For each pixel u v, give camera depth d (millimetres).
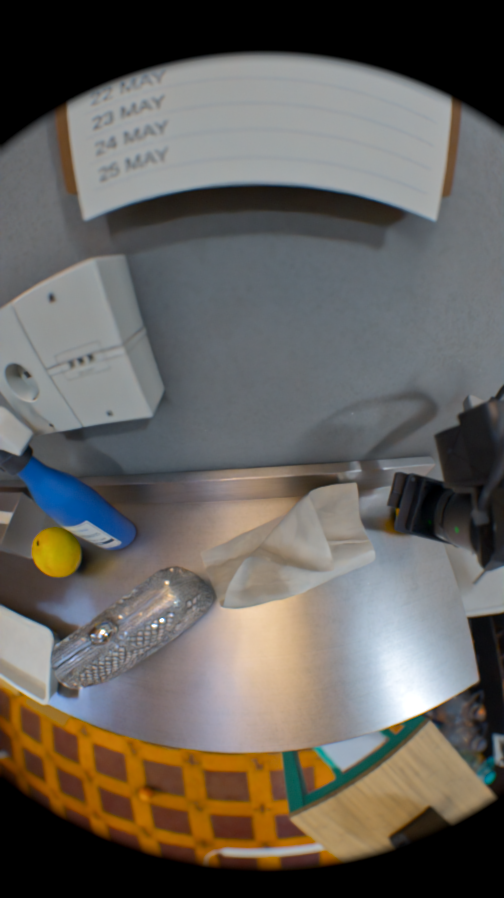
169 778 294
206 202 73
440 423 242
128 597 151
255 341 157
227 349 161
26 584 206
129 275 100
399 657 175
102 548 266
